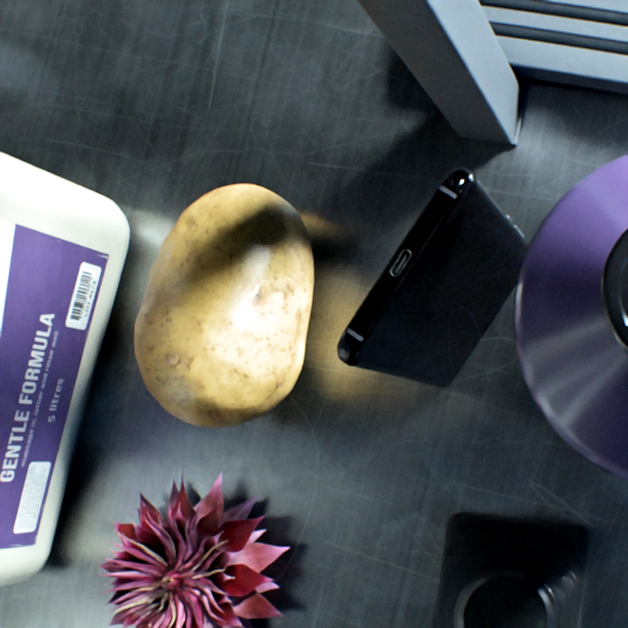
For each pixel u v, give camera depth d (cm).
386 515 48.3
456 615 45.5
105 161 54.6
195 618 48.3
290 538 49.6
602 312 23.9
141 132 54.2
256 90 52.4
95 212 49.1
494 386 47.4
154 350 45.0
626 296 21.5
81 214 47.8
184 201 53.0
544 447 46.4
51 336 47.6
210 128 53.0
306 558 49.2
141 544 49.2
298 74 51.8
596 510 45.4
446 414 47.9
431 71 39.6
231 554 47.5
